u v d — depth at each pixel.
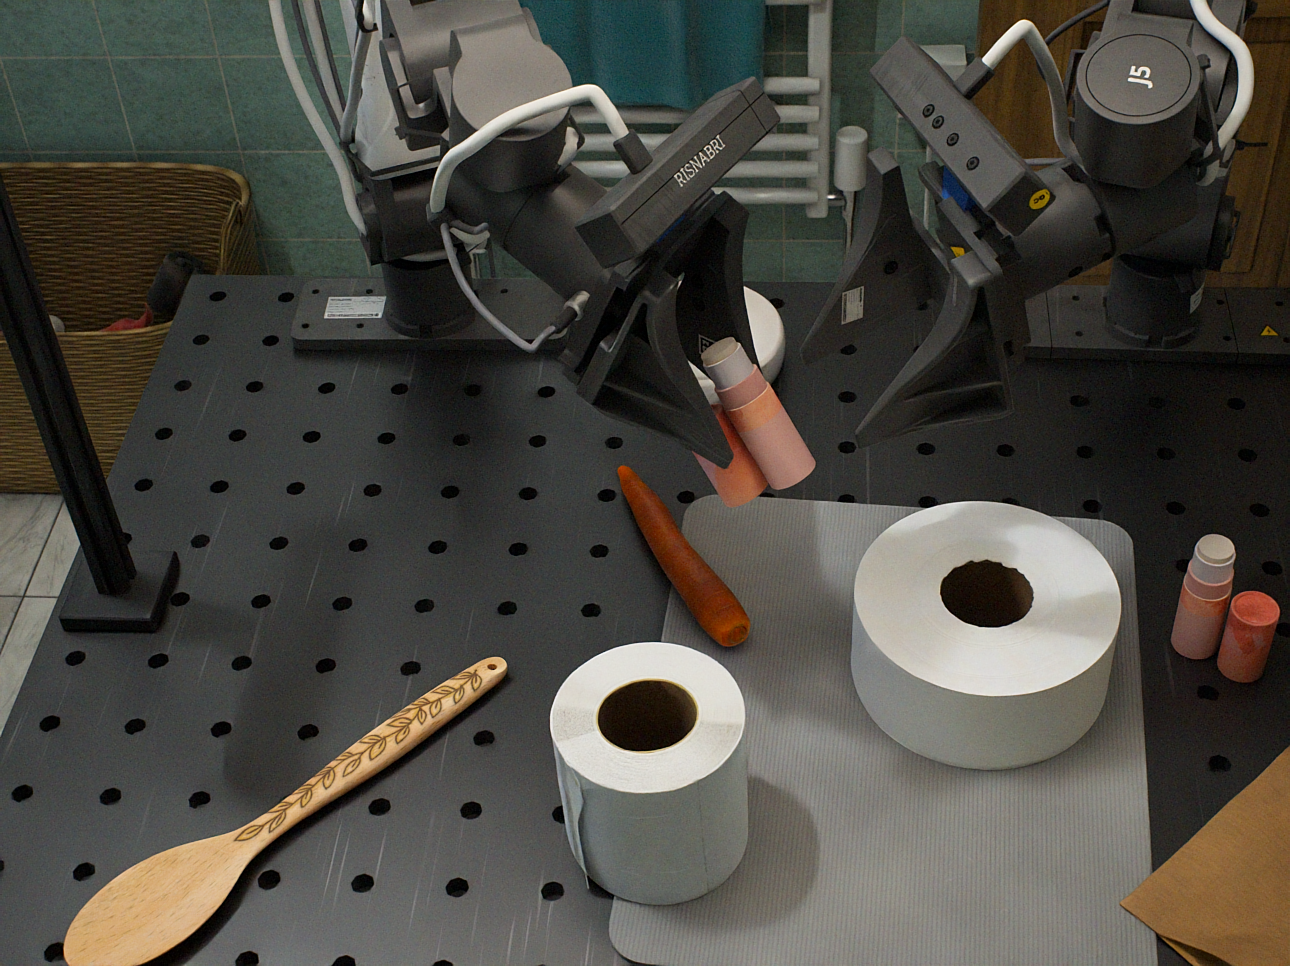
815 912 0.987
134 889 1.012
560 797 1.053
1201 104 0.956
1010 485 1.217
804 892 0.996
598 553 1.201
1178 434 1.244
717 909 0.991
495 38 0.892
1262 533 1.175
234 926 1.002
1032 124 2.229
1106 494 1.207
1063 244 0.939
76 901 1.019
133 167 2.594
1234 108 0.938
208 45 2.488
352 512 1.228
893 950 0.968
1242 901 0.979
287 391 1.319
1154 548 1.170
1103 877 0.994
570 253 0.939
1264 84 2.184
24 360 1.038
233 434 1.294
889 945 0.970
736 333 0.973
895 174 0.954
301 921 1.003
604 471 1.245
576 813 0.968
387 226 1.243
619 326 0.945
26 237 2.684
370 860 1.029
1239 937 0.963
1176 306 1.271
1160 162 0.902
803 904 0.991
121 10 2.461
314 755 1.083
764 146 2.419
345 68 2.498
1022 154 2.258
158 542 1.216
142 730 1.118
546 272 0.952
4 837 1.052
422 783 1.065
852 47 2.425
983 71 0.897
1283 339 1.295
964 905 0.986
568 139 0.949
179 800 1.065
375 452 1.269
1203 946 0.952
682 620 1.140
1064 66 2.173
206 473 1.262
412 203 1.245
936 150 0.884
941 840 1.016
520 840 1.034
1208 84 0.961
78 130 2.596
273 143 2.589
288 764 1.080
